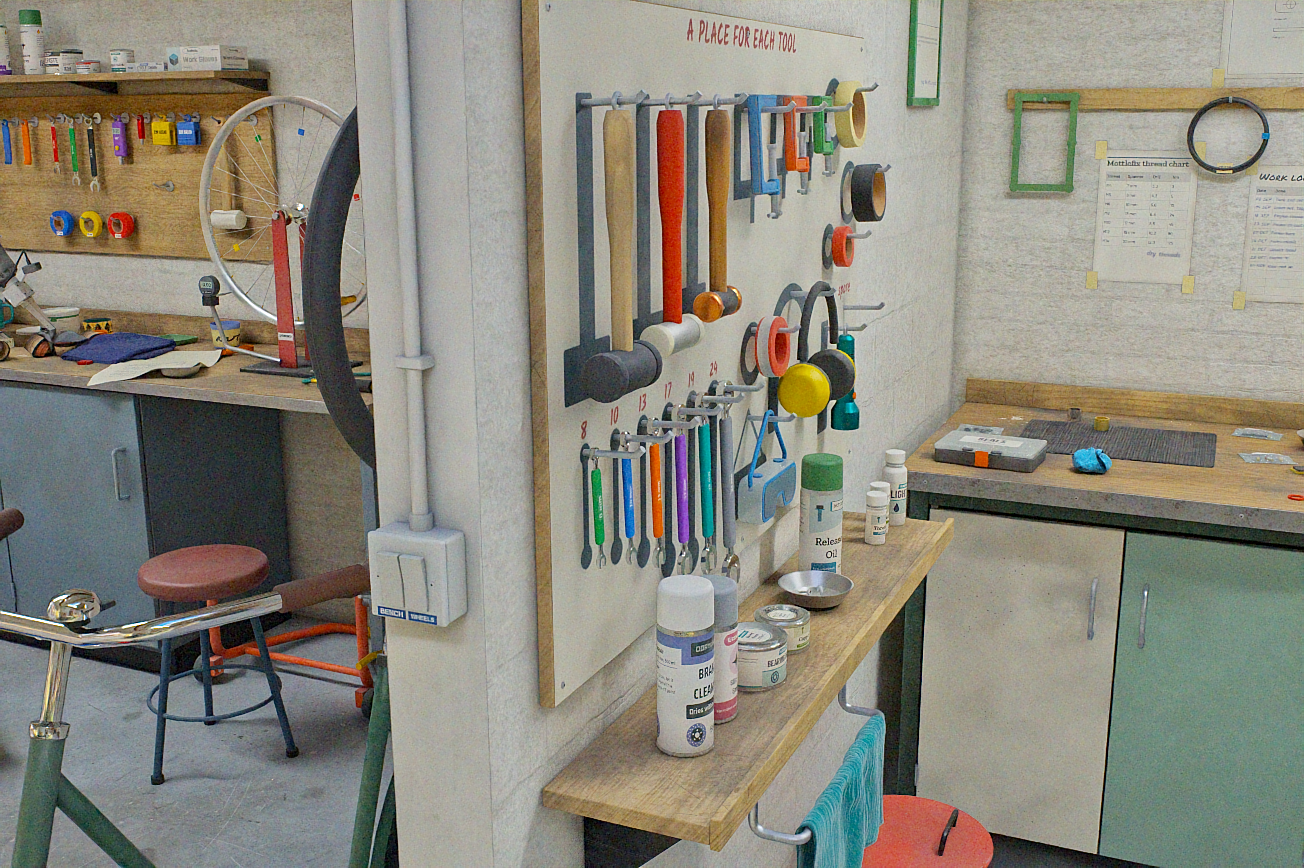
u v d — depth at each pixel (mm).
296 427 4200
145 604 3792
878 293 2577
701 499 1716
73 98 4263
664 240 1501
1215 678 2533
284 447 4239
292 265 4068
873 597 2024
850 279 2316
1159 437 2899
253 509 4123
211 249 3786
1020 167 3120
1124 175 3027
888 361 2699
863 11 2309
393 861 2055
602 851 1565
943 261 3085
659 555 1653
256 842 3009
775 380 1998
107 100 4206
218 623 1360
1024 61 3065
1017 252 3166
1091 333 3135
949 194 3077
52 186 4385
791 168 1878
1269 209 2918
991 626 2696
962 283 3236
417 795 1403
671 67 1549
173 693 3784
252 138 4002
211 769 3345
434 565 1271
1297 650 2460
